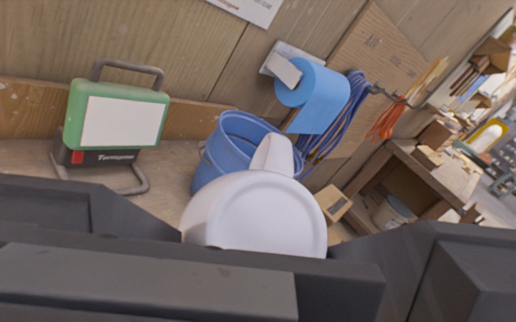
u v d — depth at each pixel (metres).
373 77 1.354
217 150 0.600
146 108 0.545
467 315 0.052
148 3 0.545
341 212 1.894
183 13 0.600
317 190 2.249
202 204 0.140
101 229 0.068
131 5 0.529
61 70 0.534
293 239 0.135
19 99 0.504
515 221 8.341
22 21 0.450
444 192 2.222
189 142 0.851
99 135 0.507
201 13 0.625
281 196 0.139
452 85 2.285
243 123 0.728
